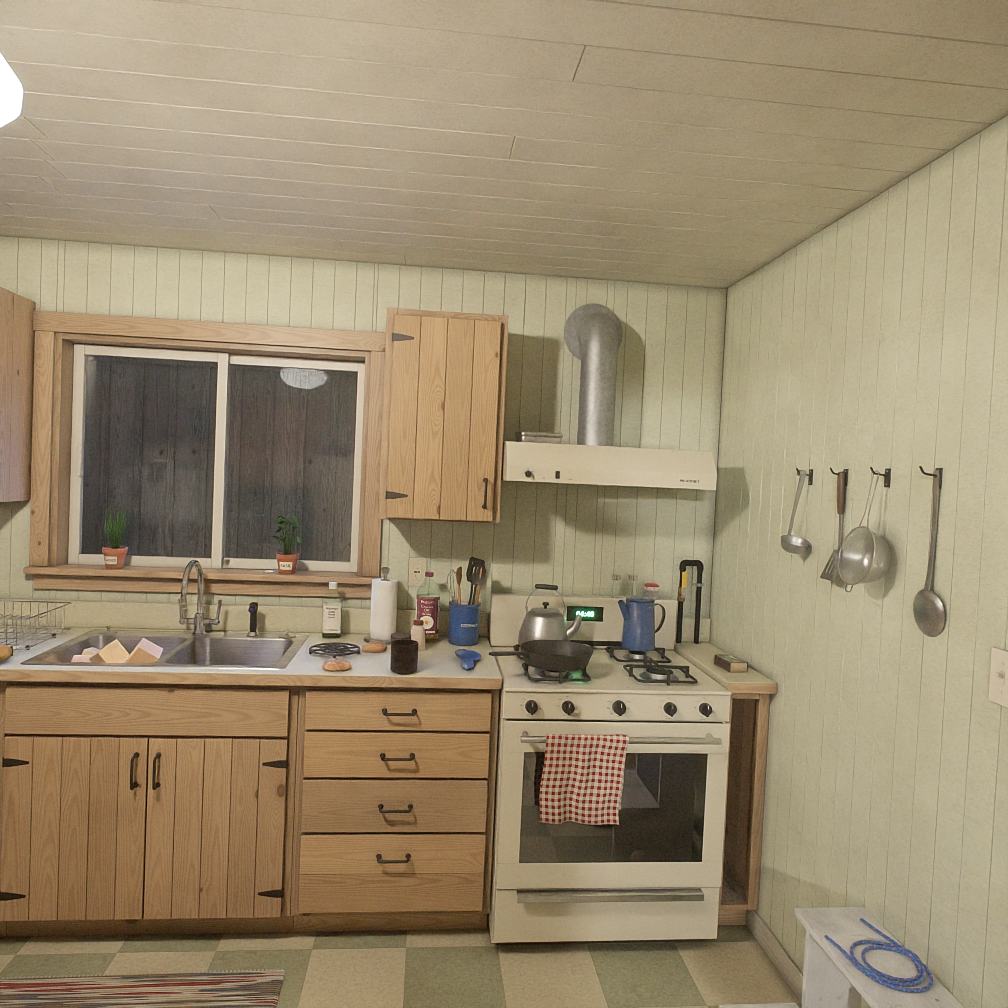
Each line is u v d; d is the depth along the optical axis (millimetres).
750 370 2868
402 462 2685
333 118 1768
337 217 2461
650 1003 2263
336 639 2894
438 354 2684
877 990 1614
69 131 1903
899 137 1736
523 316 3052
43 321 2851
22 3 1373
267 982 2270
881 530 2000
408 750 2452
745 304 2940
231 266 2932
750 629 2773
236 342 2925
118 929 2473
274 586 2974
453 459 2703
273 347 2958
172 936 2479
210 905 2407
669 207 2239
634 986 2336
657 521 3137
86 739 2350
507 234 2556
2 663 2353
